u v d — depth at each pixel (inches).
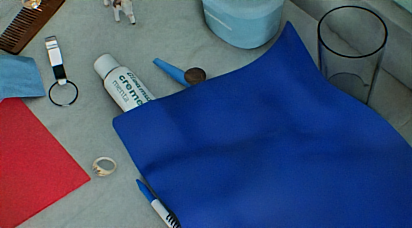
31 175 44.26
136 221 43.14
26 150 44.98
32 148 45.04
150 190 43.97
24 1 50.01
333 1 47.32
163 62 47.44
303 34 48.63
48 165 44.54
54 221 43.17
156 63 47.49
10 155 44.85
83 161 44.82
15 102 46.43
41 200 43.56
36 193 43.76
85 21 49.23
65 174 44.28
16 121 45.85
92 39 48.61
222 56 47.95
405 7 45.43
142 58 47.94
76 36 48.73
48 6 49.58
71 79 47.31
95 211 43.42
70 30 48.94
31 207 43.38
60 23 49.19
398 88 46.82
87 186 44.11
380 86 46.89
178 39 48.54
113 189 44.02
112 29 48.93
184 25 49.01
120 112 46.25
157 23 49.10
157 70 47.54
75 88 47.02
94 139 45.46
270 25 47.41
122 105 45.70
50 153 44.89
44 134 45.45
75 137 45.53
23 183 44.04
